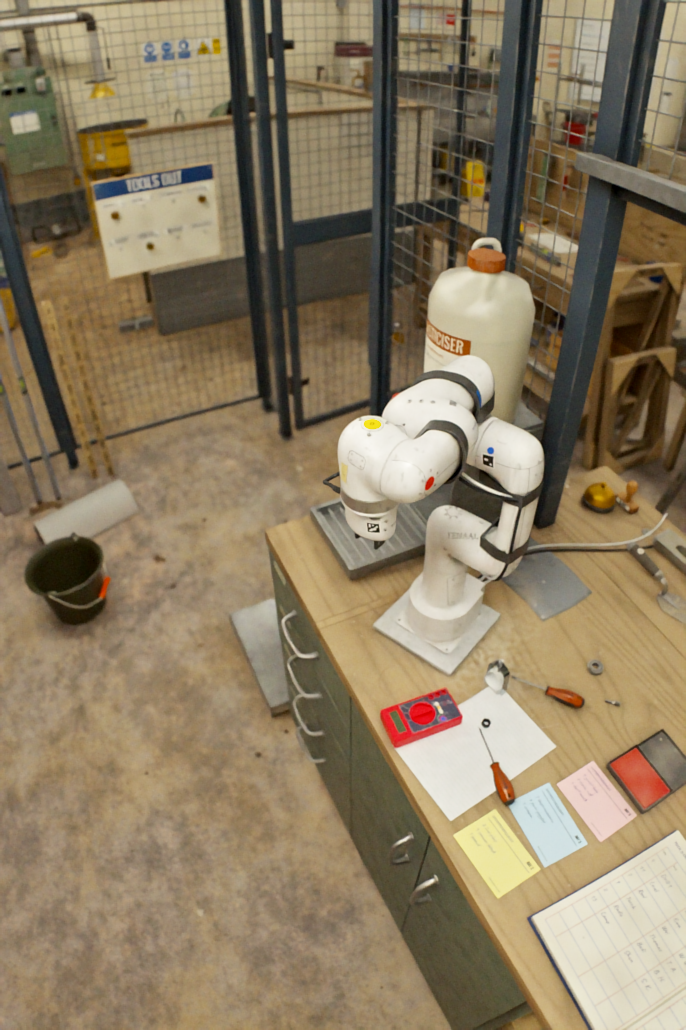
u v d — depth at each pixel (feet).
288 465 10.372
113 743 6.722
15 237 7.861
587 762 3.400
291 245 8.673
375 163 5.280
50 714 6.960
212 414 11.516
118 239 8.507
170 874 5.662
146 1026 4.599
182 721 6.958
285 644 5.582
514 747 3.492
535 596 4.325
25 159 17.486
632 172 2.771
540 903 2.827
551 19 22.082
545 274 9.520
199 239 9.047
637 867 2.874
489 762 3.429
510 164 3.784
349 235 9.052
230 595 8.347
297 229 8.565
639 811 3.147
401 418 2.624
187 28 18.052
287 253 8.718
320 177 13.172
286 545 4.719
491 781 3.342
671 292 9.075
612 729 3.548
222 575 8.608
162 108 19.457
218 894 5.534
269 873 5.705
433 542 3.573
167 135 11.257
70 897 5.419
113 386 12.372
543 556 4.606
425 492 2.436
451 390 2.705
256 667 7.203
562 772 3.364
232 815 6.149
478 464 3.048
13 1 15.541
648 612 4.198
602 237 3.293
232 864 5.764
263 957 5.100
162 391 12.163
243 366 12.817
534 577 4.457
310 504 9.664
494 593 4.359
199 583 8.501
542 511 4.700
